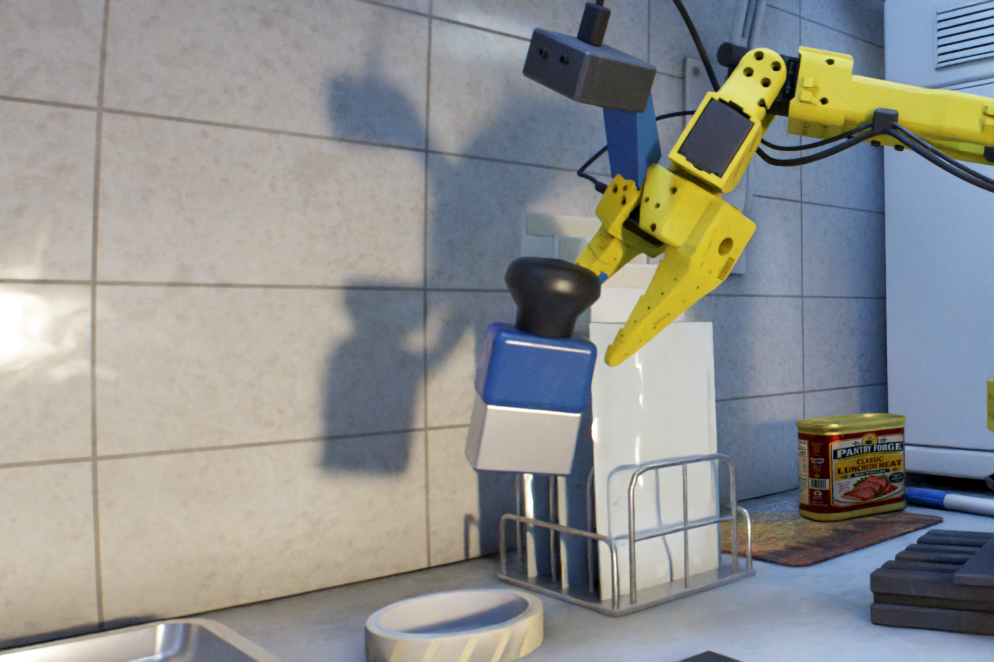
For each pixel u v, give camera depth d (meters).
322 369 0.578
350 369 0.593
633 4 0.794
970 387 0.900
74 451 0.465
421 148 0.638
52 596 0.451
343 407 0.588
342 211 0.592
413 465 0.625
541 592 0.572
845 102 0.456
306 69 0.574
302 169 0.572
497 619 0.511
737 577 0.605
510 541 0.683
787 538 0.716
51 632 0.449
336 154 0.590
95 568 0.469
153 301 0.500
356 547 0.590
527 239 0.632
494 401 0.425
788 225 0.947
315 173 0.578
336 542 0.580
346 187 0.595
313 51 0.578
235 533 0.531
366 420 0.600
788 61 0.464
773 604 0.553
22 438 0.445
